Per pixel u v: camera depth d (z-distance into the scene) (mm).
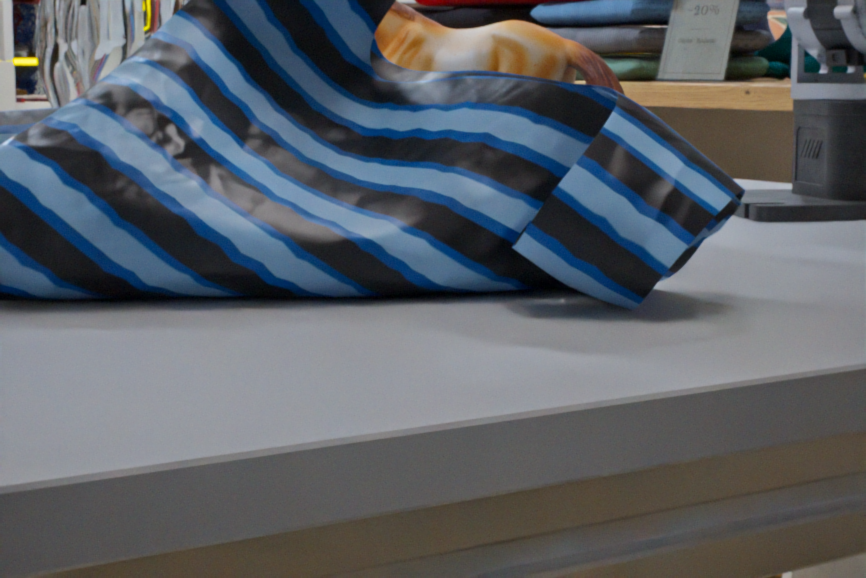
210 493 429
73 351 583
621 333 622
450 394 509
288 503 442
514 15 2912
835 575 2382
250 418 475
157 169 692
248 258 683
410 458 462
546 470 489
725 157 2818
